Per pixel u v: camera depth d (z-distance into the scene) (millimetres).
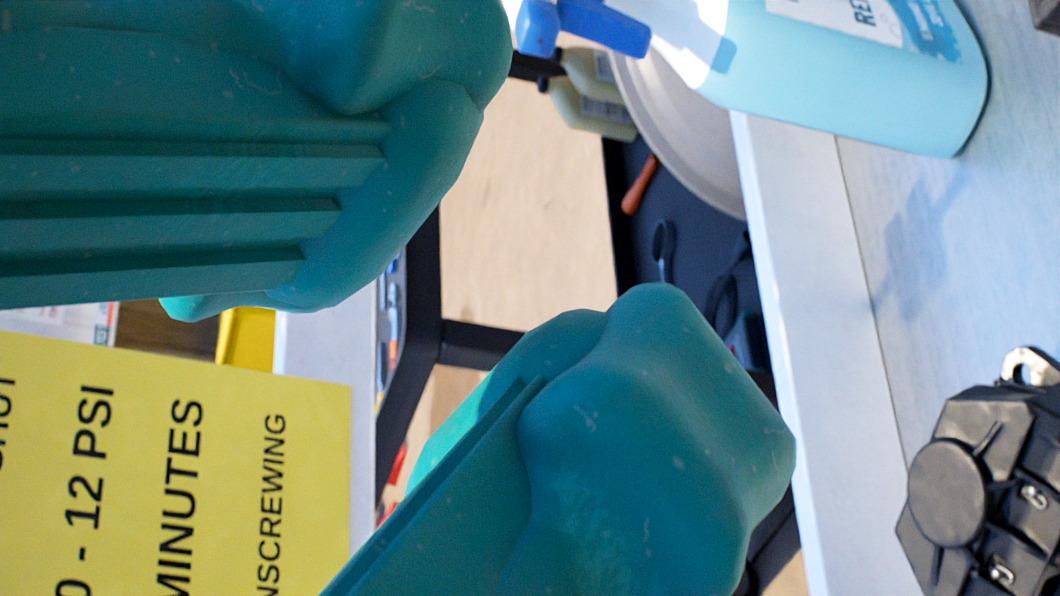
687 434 80
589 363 81
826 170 917
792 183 899
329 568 644
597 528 79
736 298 2544
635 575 79
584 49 3052
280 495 655
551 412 79
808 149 922
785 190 893
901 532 667
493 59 91
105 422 643
